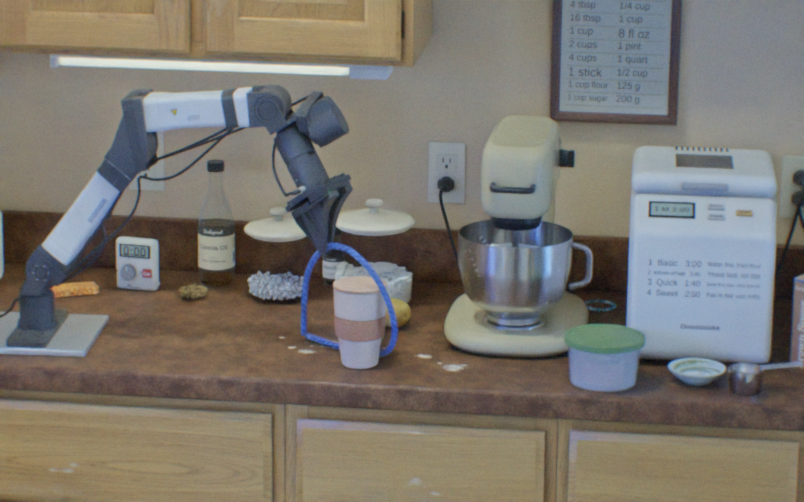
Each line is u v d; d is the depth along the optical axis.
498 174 4.030
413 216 4.511
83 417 4.023
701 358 4.038
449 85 4.439
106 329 4.212
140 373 3.982
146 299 4.393
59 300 4.380
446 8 4.404
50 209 4.599
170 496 4.039
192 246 4.559
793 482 3.899
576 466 3.935
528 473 3.948
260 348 4.117
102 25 4.155
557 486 3.970
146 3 4.143
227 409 4.010
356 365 4.010
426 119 4.461
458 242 4.114
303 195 3.984
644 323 4.033
